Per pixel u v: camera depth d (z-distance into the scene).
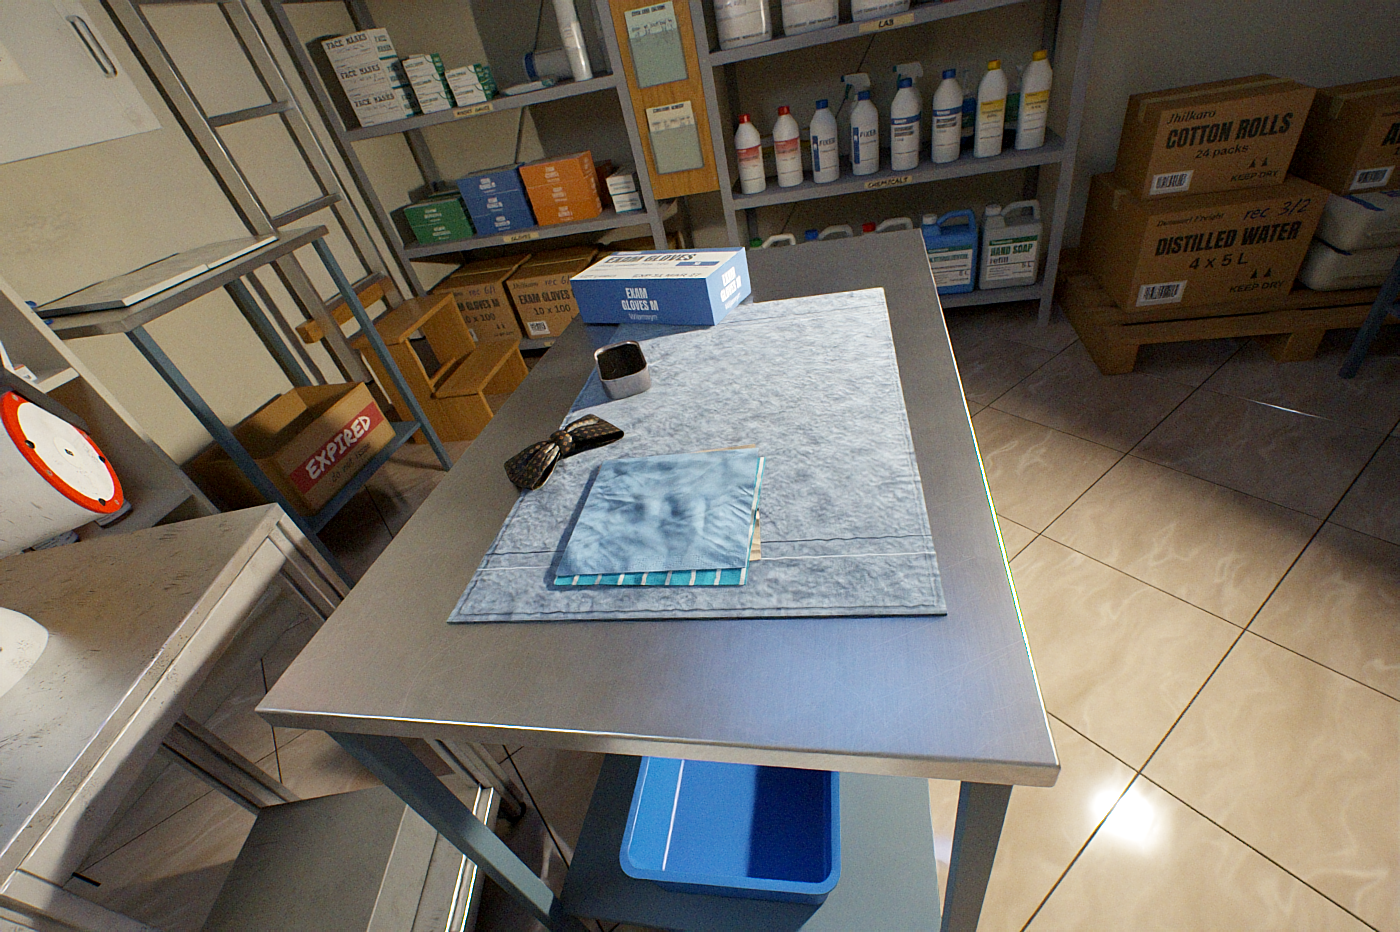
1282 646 1.125
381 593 0.533
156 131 1.654
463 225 2.368
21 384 0.491
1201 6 1.916
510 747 1.252
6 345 1.211
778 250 1.051
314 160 2.066
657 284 0.838
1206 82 2.032
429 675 0.450
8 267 1.359
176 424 1.678
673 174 2.065
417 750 1.287
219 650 0.584
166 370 1.286
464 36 2.301
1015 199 2.348
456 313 2.360
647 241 2.536
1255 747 1.001
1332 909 0.829
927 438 0.564
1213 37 1.958
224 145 1.733
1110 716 1.082
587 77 1.985
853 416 0.609
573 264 2.471
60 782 0.437
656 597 0.466
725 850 0.823
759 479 0.553
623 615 0.458
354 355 2.137
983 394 1.929
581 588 0.489
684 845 0.837
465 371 2.271
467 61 2.353
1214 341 1.925
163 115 1.672
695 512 0.532
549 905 0.775
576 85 1.944
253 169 1.915
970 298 2.171
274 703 0.456
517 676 0.435
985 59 2.089
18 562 0.689
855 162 2.025
